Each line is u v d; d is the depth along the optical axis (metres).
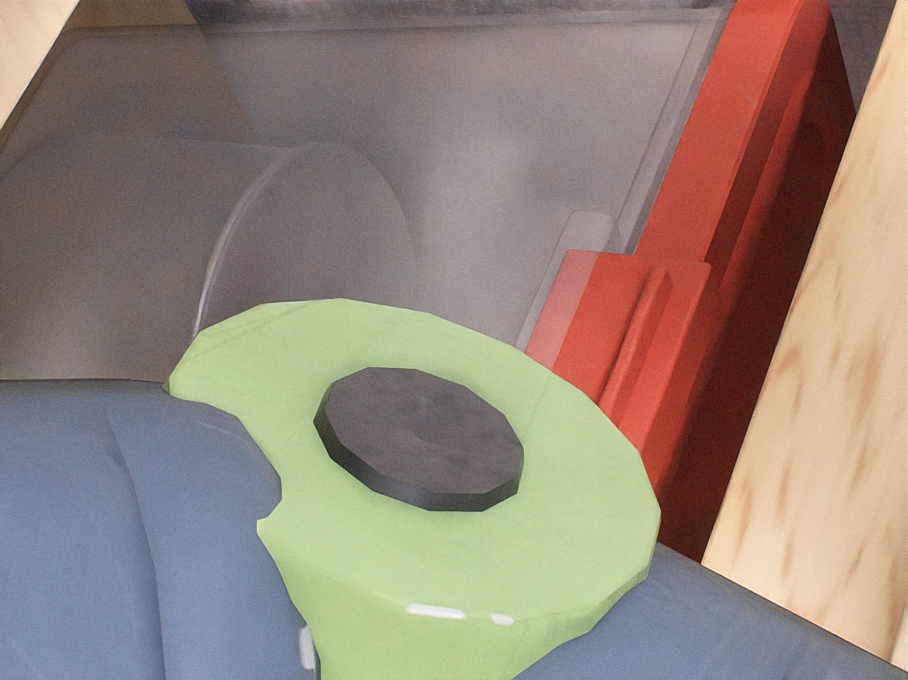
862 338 0.455
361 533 0.057
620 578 0.059
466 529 0.059
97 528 0.054
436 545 0.058
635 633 0.058
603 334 0.525
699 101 0.570
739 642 0.059
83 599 0.053
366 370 0.063
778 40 0.574
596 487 0.062
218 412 0.059
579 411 0.065
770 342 0.591
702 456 0.553
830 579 0.422
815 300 0.465
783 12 0.580
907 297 0.458
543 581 0.058
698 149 0.559
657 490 0.520
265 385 0.061
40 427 0.056
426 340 0.066
